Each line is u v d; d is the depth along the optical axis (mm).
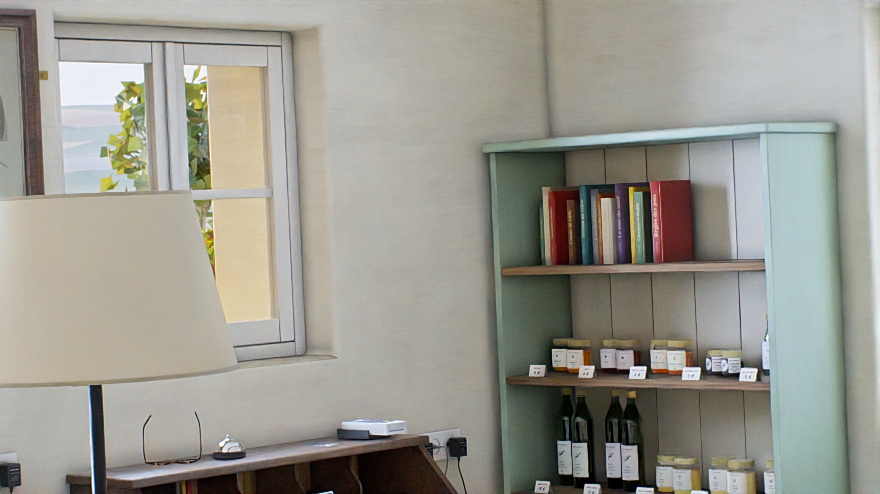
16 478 5165
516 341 6465
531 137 6635
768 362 6017
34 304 3165
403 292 6213
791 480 5805
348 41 6077
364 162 6111
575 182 6620
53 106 5335
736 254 6226
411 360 6230
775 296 5772
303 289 6095
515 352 6461
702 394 6327
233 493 5525
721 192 6253
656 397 6445
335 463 5843
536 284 6537
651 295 6440
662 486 6268
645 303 6456
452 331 6358
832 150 5987
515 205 6476
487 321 6470
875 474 5958
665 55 6387
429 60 6314
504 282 6433
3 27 5218
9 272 3192
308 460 5569
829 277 5961
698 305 6324
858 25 5939
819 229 5931
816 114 6041
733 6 6216
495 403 6487
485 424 6453
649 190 6302
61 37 5509
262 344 6003
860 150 5950
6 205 3221
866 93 5939
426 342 6277
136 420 5500
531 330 6516
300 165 6084
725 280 6256
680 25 6346
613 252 6307
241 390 5758
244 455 5521
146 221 3220
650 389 6456
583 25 6592
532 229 6530
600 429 6592
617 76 6511
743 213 6204
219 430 5699
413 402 6232
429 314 6289
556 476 6584
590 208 6380
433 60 6326
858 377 5983
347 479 5814
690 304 6344
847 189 5983
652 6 6412
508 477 6430
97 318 3156
